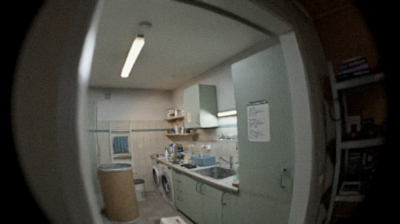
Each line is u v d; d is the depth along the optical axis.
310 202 0.742
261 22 0.835
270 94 1.134
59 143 0.250
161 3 1.153
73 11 0.289
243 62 1.359
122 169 2.145
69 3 0.280
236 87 1.436
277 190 1.024
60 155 0.247
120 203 2.016
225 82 2.491
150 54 2.110
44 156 0.232
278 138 1.066
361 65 0.682
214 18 1.426
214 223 1.645
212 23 1.511
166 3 1.161
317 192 0.832
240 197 1.336
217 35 1.751
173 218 1.763
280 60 1.048
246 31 1.659
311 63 0.897
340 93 1.014
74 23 0.282
